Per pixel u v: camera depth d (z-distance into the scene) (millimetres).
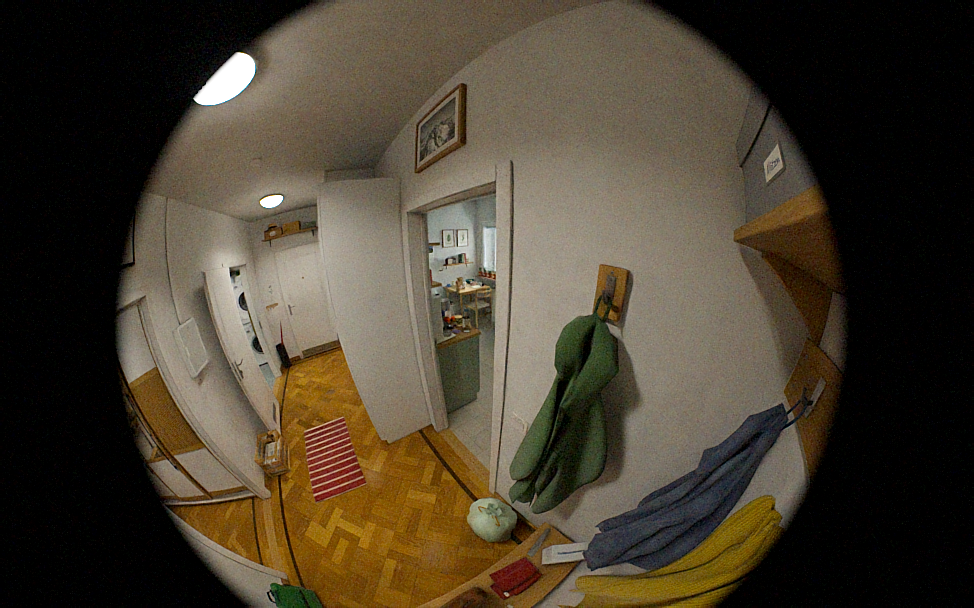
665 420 355
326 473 1299
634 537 235
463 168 676
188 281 464
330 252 1039
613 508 500
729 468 117
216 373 793
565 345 421
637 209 314
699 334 273
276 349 2619
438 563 783
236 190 699
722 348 230
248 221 1603
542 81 302
